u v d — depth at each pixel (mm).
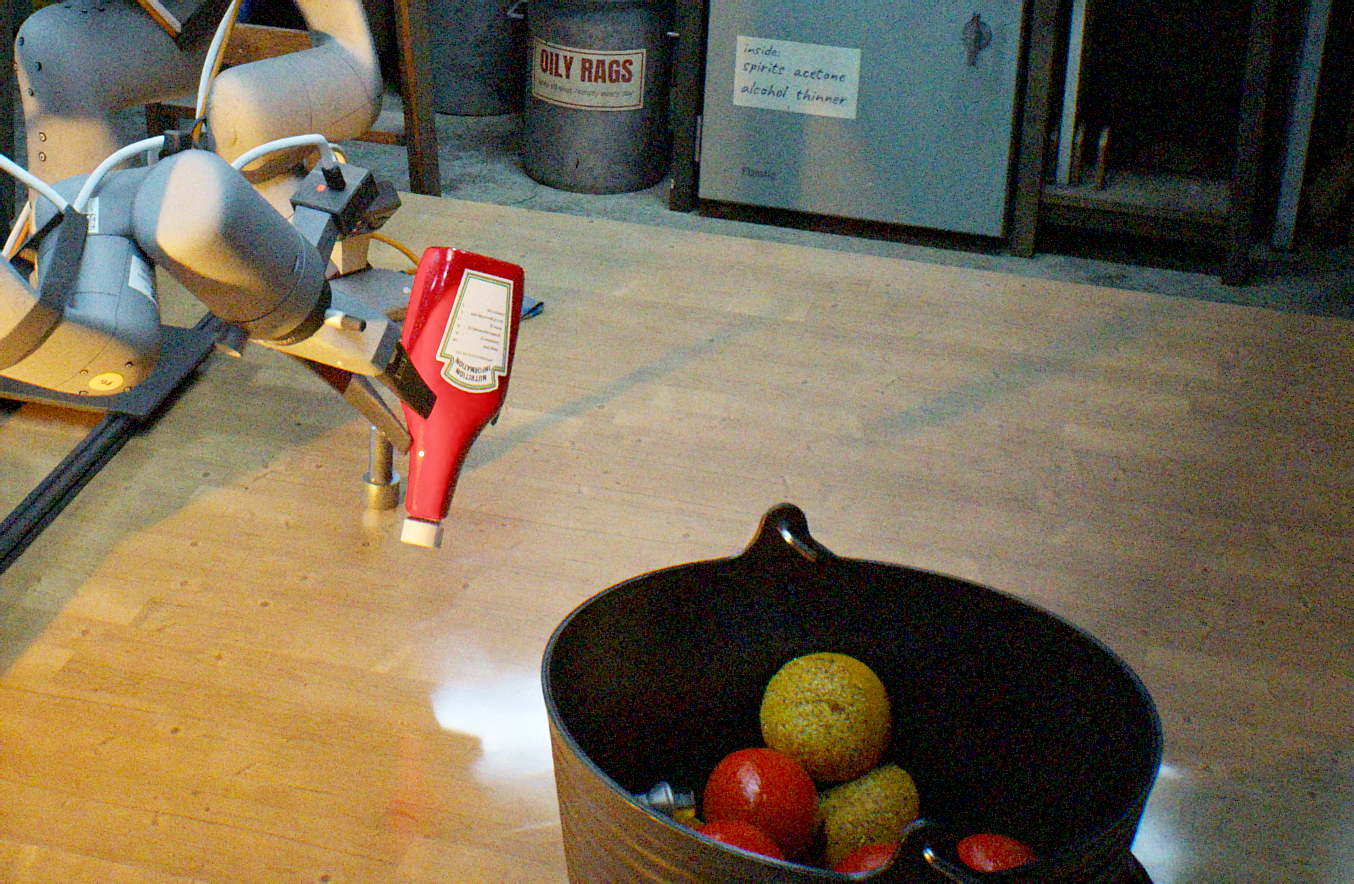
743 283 2681
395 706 1932
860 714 1634
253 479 2258
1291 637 2054
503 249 2749
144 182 1742
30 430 2334
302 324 1817
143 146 1749
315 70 2137
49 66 2287
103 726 1898
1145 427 2394
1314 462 2336
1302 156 4802
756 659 1682
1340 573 2151
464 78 5411
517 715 1924
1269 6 4561
